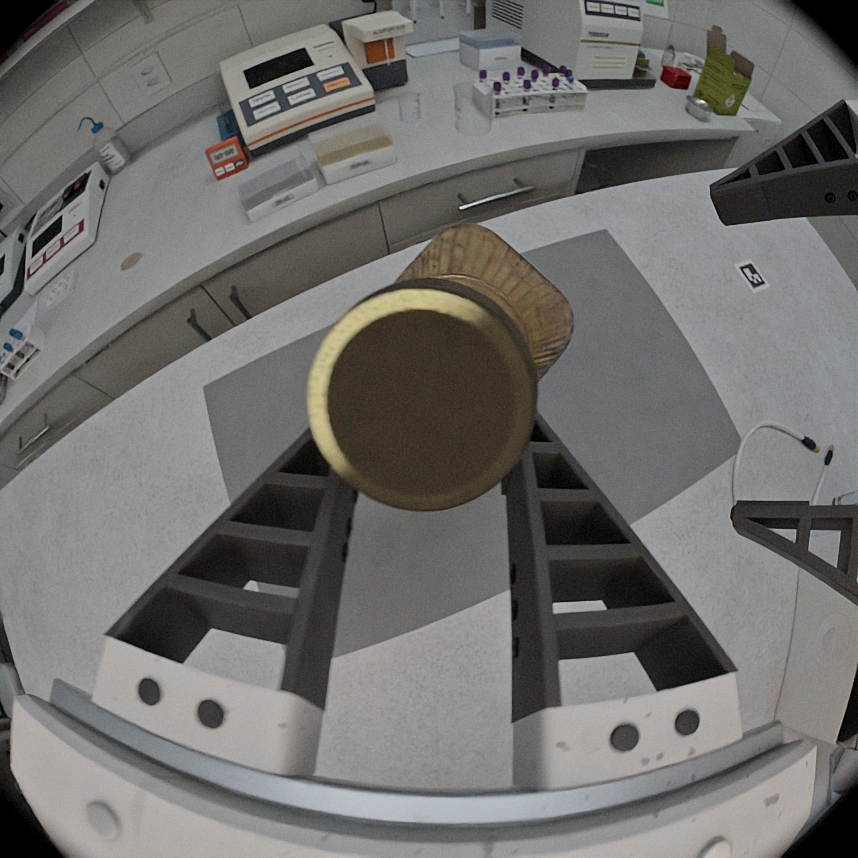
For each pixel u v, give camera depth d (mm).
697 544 412
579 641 58
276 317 535
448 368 54
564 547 63
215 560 65
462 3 682
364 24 515
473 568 428
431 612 416
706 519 420
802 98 663
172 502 469
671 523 423
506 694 383
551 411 472
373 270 547
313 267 763
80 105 541
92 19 331
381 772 359
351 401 56
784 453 432
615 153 1339
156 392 517
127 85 588
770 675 342
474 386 54
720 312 500
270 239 614
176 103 722
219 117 689
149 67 579
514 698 60
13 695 806
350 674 399
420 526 444
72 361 579
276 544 63
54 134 555
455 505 58
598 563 63
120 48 471
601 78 668
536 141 636
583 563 63
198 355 529
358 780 356
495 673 391
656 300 509
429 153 634
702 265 526
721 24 731
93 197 653
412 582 427
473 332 53
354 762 364
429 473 58
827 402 445
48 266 615
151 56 548
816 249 538
